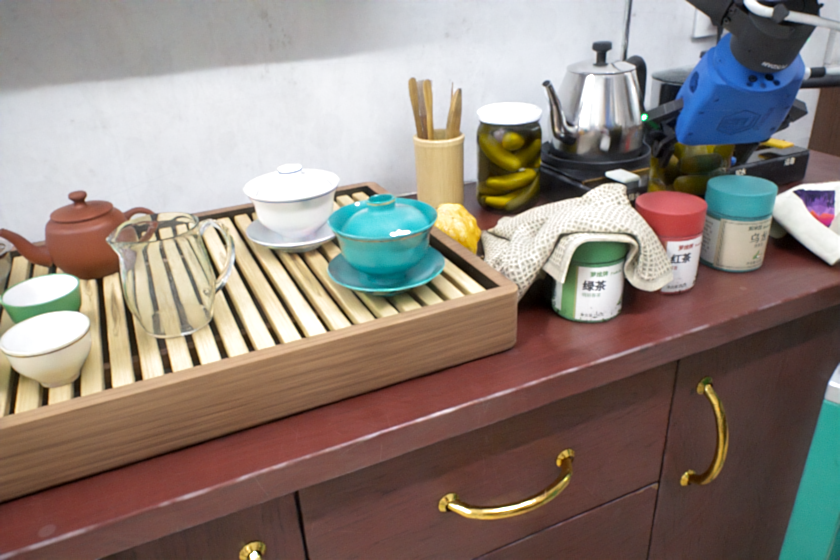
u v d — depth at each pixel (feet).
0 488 1.502
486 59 3.215
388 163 3.214
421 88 2.898
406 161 3.250
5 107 2.472
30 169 2.586
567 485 2.216
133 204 2.797
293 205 2.142
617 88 2.903
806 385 2.606
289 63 2.837
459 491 2.004
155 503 1.509
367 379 1.816
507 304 1.921
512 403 1.854
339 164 3.111
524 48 3.277
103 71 2.559
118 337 1.827
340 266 2.050
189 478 1.577
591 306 2.100
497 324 1.935
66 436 1.519
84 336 1.602
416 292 1.989
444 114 3.236
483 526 2.116
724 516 2.744
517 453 2.046
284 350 1.680
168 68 2.649
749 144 2.425
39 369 1.549
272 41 2.773
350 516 1.856
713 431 2.457
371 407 1.790
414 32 3.012
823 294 2.288
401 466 1.862
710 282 2.342
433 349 1.871
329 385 1.770
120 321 1.908
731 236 2.345
